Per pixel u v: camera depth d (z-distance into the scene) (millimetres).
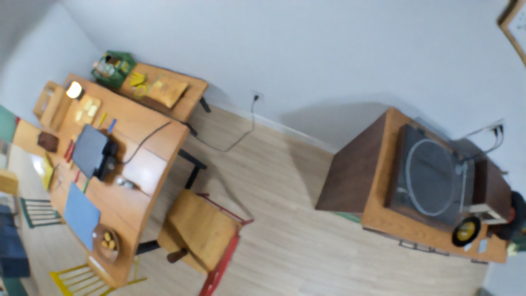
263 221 1381
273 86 1035
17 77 460
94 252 600
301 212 1399
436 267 1180
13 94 469
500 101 303
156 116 803
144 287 1171
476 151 587
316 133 1351
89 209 660
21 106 622
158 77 1176
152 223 1353
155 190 710
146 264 1242
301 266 1277
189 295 1184
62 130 795
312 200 1425
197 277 1238
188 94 1177
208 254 898
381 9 384
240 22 670
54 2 485
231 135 1573
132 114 809
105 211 668
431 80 492
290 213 1398
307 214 1394
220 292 1206
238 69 1008
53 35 710
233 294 1204
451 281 1090
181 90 1152
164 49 1054
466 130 548
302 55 727
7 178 988
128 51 1232
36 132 643
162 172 728
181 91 1154
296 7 516
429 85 517
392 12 372
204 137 1568
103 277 792
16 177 1337
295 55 744
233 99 1401
